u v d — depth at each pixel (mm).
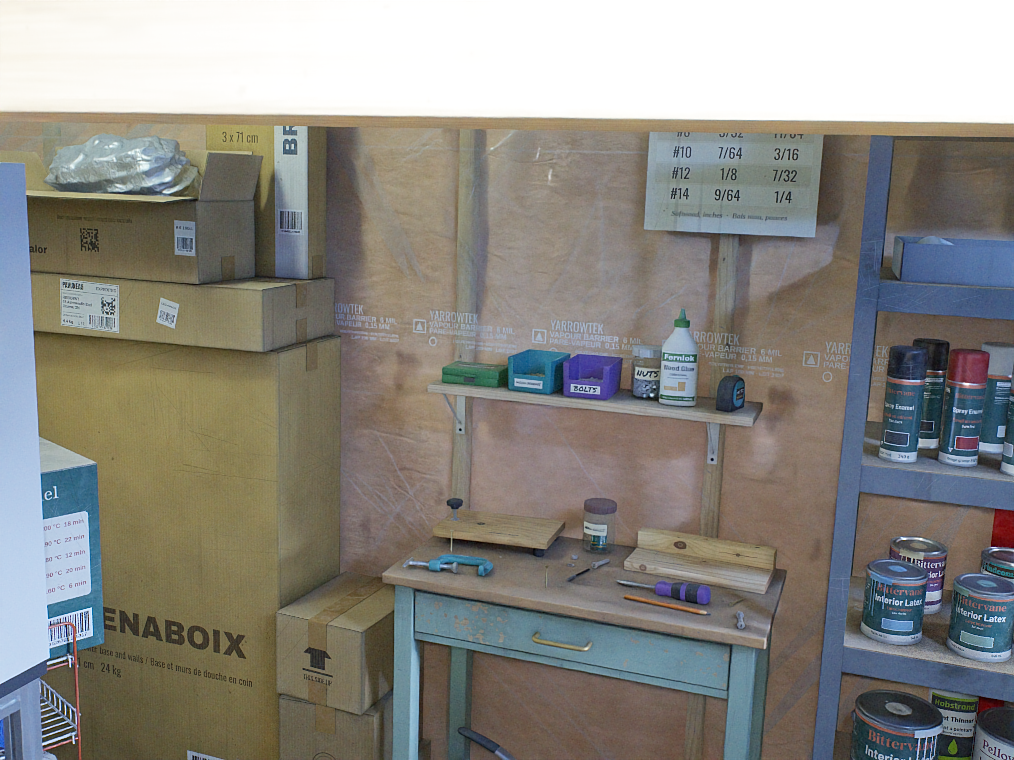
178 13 162
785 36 133
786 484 2333
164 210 2339
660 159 2281
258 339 2317
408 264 2569
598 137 2346
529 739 2672
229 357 2390
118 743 2697
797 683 2393
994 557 2044
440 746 2753
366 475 2698
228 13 159
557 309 2456
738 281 2328
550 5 142
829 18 131
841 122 135
